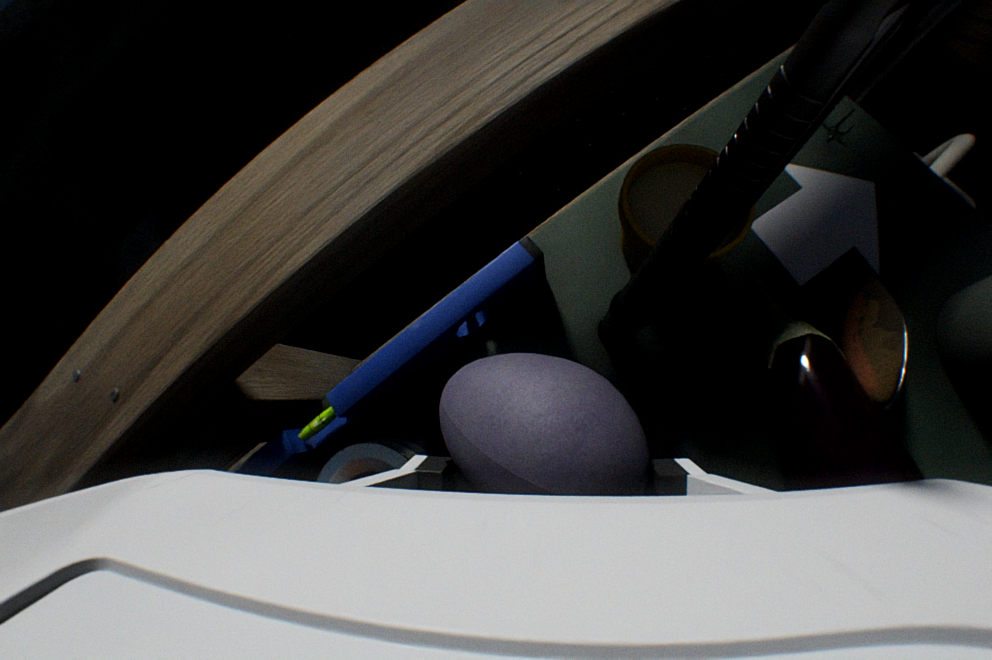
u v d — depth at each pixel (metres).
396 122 0.160
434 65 0.163
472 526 0.057
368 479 0.096
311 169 0.164
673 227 0.109
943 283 0.238
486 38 0.162
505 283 0.249
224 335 0.155
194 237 0.171
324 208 0.157
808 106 0.050
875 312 0.214
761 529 0.050
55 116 2.998
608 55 0.154
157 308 0.166
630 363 0.274
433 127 0.155
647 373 0.270
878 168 0.265
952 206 0.246
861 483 0.161
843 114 0.279
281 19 2.380
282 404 0.265
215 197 0.173
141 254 2.172
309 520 0.058
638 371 0.271
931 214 0.249
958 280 0.236
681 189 0.232
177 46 2.566
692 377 0.264
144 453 0.178
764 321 0.261
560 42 0.153
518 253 0.252
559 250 0.301
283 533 0.053
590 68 0.155
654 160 0.231
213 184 2.129
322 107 0.171
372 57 2.126
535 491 0.089
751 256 0.272
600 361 0.278
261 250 0.159
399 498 0.067
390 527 0.056
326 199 0.158
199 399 0.176
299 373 0.308
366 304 1.689
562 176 1.652
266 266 0.157
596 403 0.096
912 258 0.247
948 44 0.416
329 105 0.171
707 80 1.609
